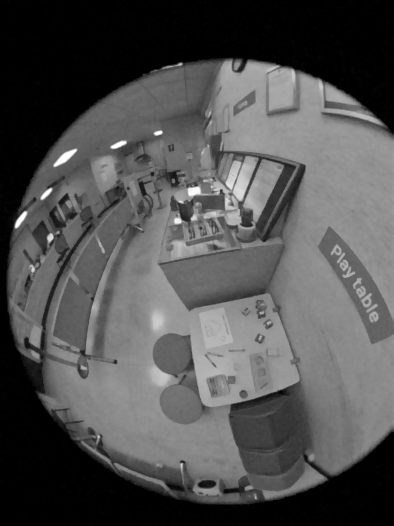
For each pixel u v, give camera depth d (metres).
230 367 0.577
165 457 0.360
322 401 0.328
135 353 1.000
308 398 0.434
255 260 0.604
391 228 0.108
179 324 1.198
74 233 2.083
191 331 0.685
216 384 0.524
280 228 0.537
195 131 2.473
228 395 0.494
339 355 0.295
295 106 0.120
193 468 0.312
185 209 0.585
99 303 1.292
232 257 0.557
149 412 0.676
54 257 1.351
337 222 0.260
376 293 0.176
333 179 0.212
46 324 0.859
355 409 0.147
